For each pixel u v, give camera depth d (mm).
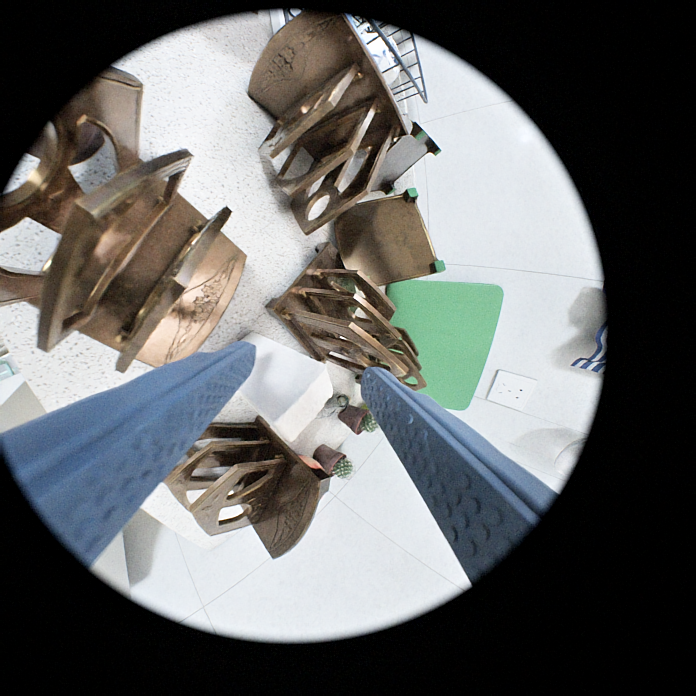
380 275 228
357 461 378
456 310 322
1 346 342
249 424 217
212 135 127
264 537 150
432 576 150
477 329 309
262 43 114
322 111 87
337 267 243
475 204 253
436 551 180
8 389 150
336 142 161
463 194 262
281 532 140
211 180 139
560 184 137
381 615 123
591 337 154
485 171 217
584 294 154
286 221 199
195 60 91
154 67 77
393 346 343
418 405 52
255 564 210
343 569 192
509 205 210
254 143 152
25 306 74
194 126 115
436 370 385
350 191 135
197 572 192
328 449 340
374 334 324
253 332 197
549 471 200
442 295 328
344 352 190
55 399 93
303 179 132
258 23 101
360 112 108
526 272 224
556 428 212
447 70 168
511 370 280
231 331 186
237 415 210
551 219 167
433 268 207
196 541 201
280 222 194
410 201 215
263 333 211
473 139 206
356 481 335
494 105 153
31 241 70
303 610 145
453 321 332
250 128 144
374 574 176
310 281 217
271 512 158
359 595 154
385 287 390
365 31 188
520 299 243
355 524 257
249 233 175
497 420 317
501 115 154
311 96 107
